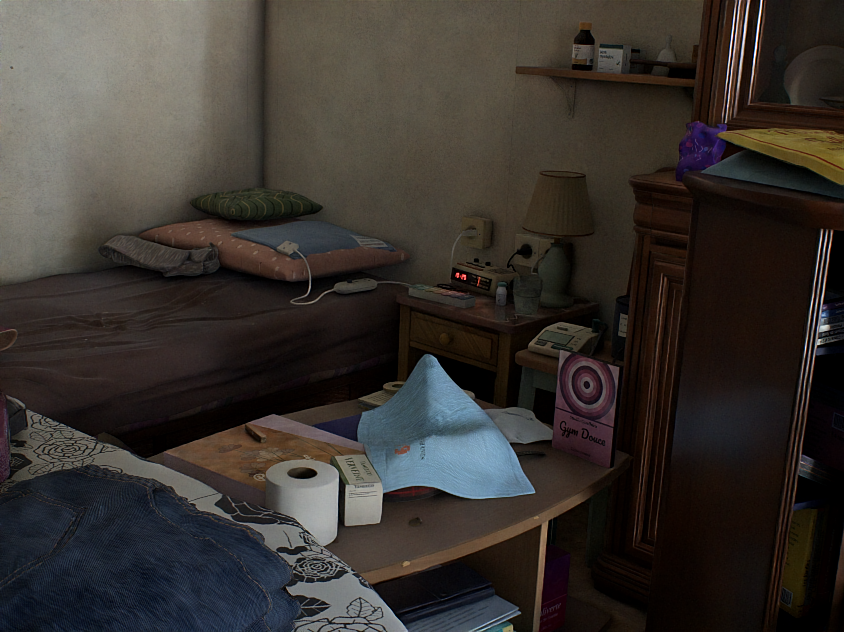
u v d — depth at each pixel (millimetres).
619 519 2335
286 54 3567
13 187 3095
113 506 680
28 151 3105
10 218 3107
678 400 1802
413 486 1775
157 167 3429
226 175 3631
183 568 626
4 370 2235
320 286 3085
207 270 3109
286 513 1580
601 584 2380
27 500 680
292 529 871
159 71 3363
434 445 1818
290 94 3584
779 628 1723
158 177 3439
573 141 2853
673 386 1802
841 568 1652
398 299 2830
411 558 1588
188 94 3457
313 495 1575
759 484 1649
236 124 3617
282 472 1618
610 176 2792
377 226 3401
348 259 3124
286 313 2807
